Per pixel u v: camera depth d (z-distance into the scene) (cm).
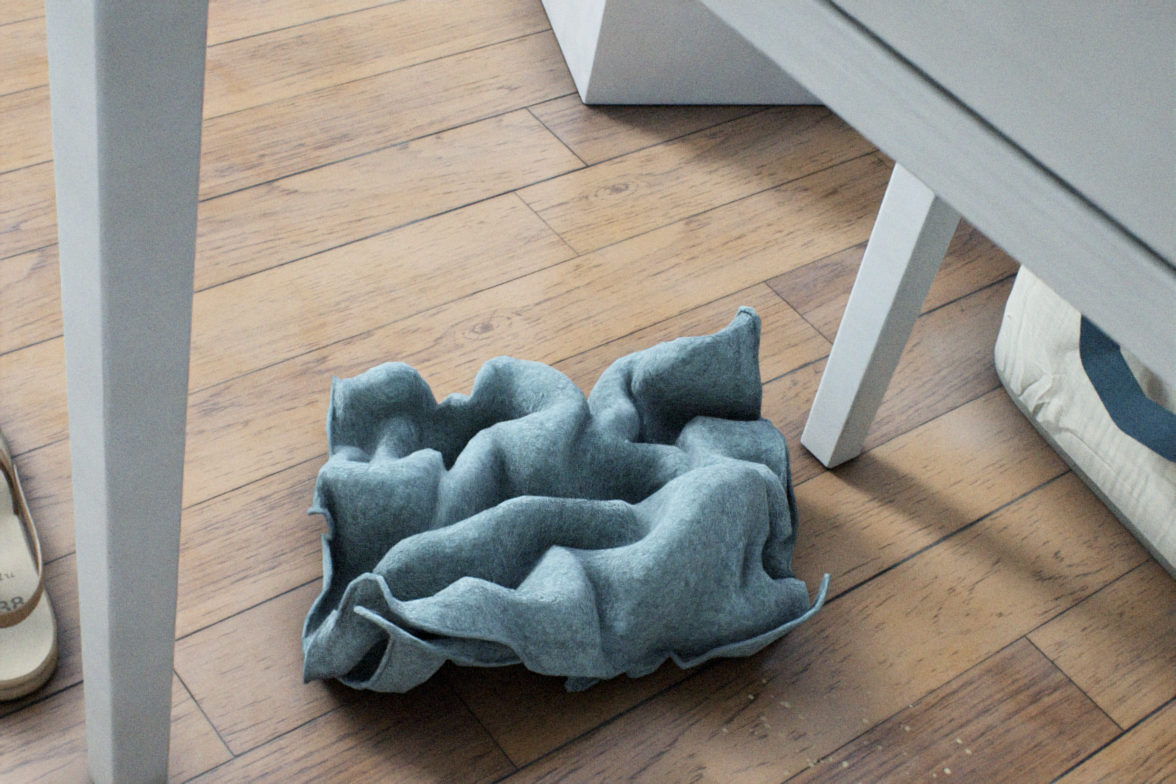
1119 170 27.8
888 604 109.4
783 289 129.7
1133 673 109.0
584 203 132.7
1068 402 118.4
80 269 65.5
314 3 145.1
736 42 141.0
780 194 138.1
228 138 130.3
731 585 99.7
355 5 146.1
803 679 103.9
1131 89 27.2
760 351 124.2
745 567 100.9
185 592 100.1
